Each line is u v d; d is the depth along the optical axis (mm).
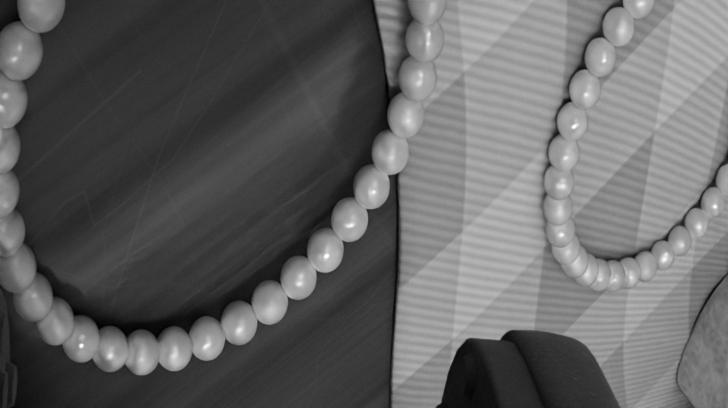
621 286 210
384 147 150
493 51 160
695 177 216
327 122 150
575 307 215
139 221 139
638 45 182
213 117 138
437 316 187
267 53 138
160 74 130
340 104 150
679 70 194
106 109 128
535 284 201
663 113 197
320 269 155
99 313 143
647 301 233
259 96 141
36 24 110
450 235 177
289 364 173
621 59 181
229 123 140
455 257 181
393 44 148
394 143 150
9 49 110
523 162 179
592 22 172
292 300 165
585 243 205
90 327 138
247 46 135
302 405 180
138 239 141
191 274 150
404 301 179
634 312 232
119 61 125
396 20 146
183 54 130
